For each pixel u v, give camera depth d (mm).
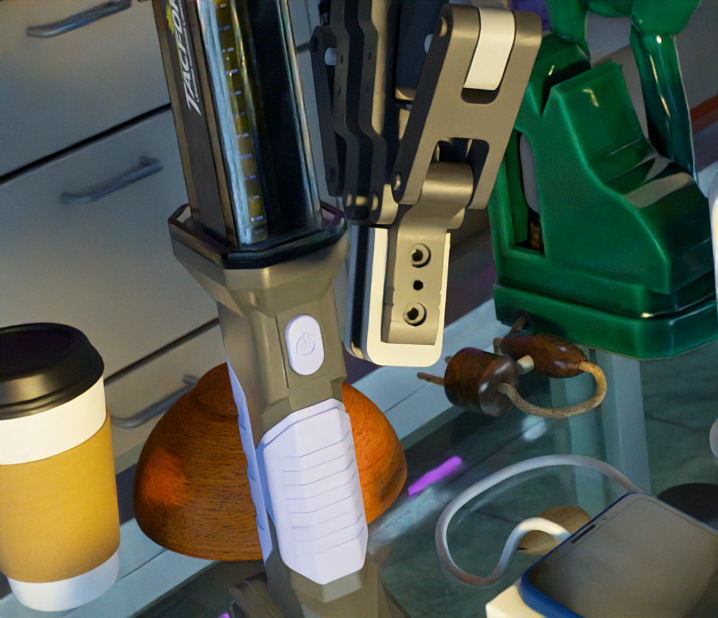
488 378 907
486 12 510
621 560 694
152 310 2400
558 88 933
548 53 959
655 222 925
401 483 866
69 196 2259
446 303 1065
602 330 959
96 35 2266
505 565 747
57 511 789
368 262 563
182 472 841
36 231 2250
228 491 830
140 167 2348
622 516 714
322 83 610
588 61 968
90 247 2312
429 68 520
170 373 2440
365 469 845
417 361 566
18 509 787
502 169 980
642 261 932
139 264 2372
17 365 780
